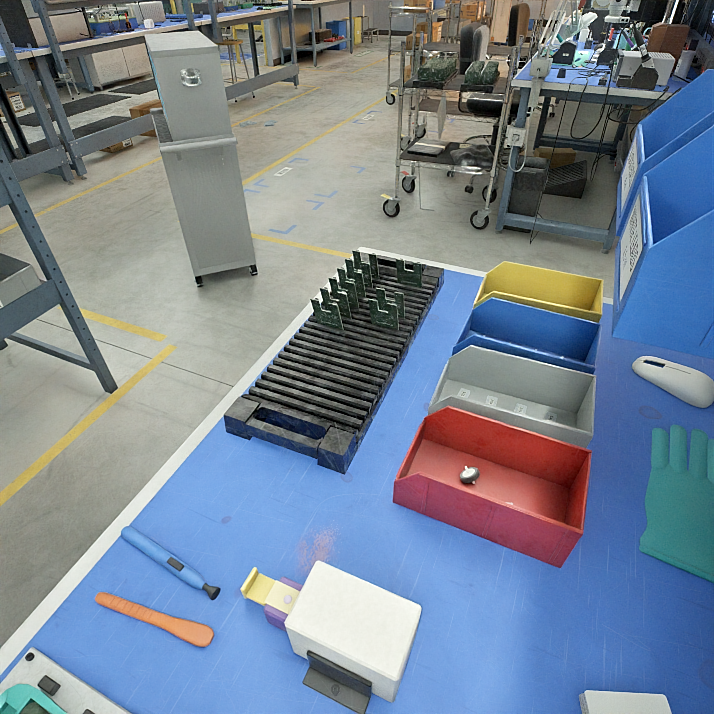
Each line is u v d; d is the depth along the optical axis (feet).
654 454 1.919
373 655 1.173
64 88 21.288
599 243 9.295
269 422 2.068
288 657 1.385
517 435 1.745
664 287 0.968
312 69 23.651
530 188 9.023
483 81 8.116
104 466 5.359
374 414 2.085
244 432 1.990
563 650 1.388
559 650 1.389
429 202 10.867
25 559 4.525
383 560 1.607
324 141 14.471
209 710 1.286
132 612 1.457
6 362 6.755
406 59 25.631
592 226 9.869
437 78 8.403
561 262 8.739
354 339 2.402
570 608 1.479
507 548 1.633
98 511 4.922
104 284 8.332
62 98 19.717
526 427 1.807
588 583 1.537
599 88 7.298
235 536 1.679
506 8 27.542
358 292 2.655
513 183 9.105
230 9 16.792
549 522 1.446
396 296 2.384
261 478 1.864
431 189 11.459
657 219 1.293
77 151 11.851
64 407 6.067
